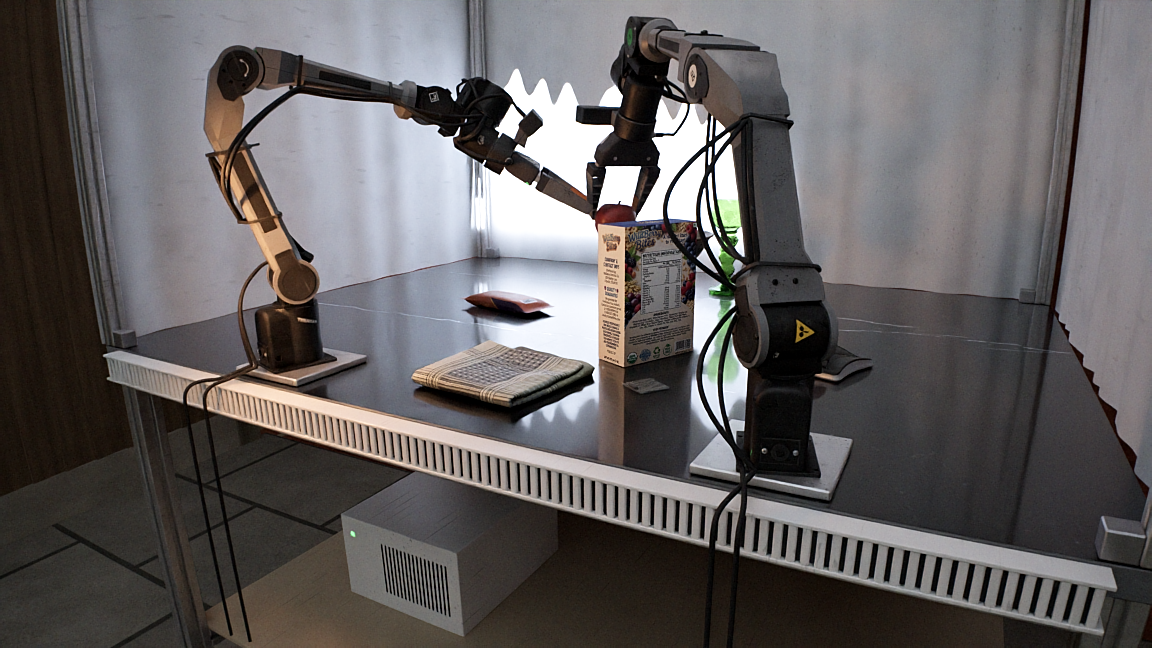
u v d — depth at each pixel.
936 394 0.889
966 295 1.502
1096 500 0.604
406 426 0.808
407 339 1.171
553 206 1.947
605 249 1.000
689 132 1.727
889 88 1.481
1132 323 0.794
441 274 1.784
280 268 0.935
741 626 1.339
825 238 1.631
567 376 0.936
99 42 1.070
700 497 0.639
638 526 0.670
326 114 1.527
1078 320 1.092
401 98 0.988
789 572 1.513
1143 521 0.508
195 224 1.277
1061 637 1.590
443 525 1.359
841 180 1.575
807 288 0.658
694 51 0.725
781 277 0.653
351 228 1.639
